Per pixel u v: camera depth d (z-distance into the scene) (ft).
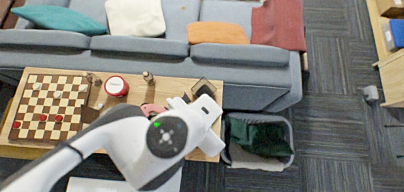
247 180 5.094
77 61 3.289
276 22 4.210
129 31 4.435
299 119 5.577
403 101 5.116
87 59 3.300
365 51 6.236
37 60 3.292
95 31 4.331
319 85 5.887
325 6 6.753
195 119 1.137
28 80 2.723
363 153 5.306
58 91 2.643
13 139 2.483
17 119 2.559
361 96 5.788
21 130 2.517
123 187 2.627
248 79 3.204
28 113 2.584
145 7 4.524
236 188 5.037
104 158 5.244
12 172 5.129
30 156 3.979
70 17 4.006
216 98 2.696
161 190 4.980
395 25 5.531
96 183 2.641
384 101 5.745
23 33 3.273
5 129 2.559
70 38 3.255
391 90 5.389
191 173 5.139
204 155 2.471
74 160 0.990
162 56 3.284
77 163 1.067
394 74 5.332
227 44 3.338
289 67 3.278
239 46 3.221
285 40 4.069
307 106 5.692
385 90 5.577
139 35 4.464
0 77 3.889
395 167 5.200
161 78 2.782
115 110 1.149
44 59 3.298
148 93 2.714
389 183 5.082
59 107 2.609
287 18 4.239
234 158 4.557
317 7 6.739
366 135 5.450
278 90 3.305
